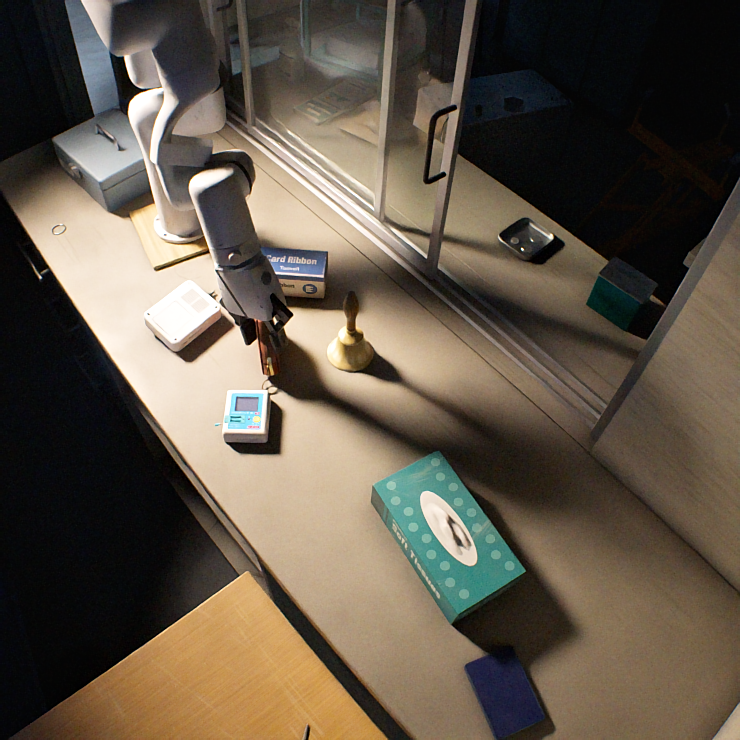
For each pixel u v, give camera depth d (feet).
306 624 3.755
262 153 4.824
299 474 3.286
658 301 4.148
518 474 3.351
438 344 3.823
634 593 2.990
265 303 3.199
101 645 5.530
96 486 6.470
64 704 3.122
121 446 6.763
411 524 2.946
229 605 3.539
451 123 3.159
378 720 3.835
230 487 3.220
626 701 2.680
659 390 2.797
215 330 3.796
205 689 3.253
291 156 4.636
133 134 4.451
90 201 4.433
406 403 3.571
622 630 2.880
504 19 12.196
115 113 4.616
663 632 2.874
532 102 6.240
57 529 6.157
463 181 4.743
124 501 6.398
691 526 3.076
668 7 9.019
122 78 6.076
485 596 2.762
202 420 3.436
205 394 3.532
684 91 10.762
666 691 2.705
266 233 4.299
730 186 10.253
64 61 8.284
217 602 3.544
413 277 4.129
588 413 3.596
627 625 2.894
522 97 6.284
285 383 3.604
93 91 10.889
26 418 6.879
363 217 4.313
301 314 3.900
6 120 8.259
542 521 3.201
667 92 11.056
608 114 10.896
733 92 9.998
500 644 2.830
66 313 5.804
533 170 6.895
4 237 8.560
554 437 3.493
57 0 7.599
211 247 3.038
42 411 6.946
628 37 9.589
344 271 4.127
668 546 3.140
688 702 2.672
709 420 2.639
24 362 7.321
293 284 3.881
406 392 3.614
